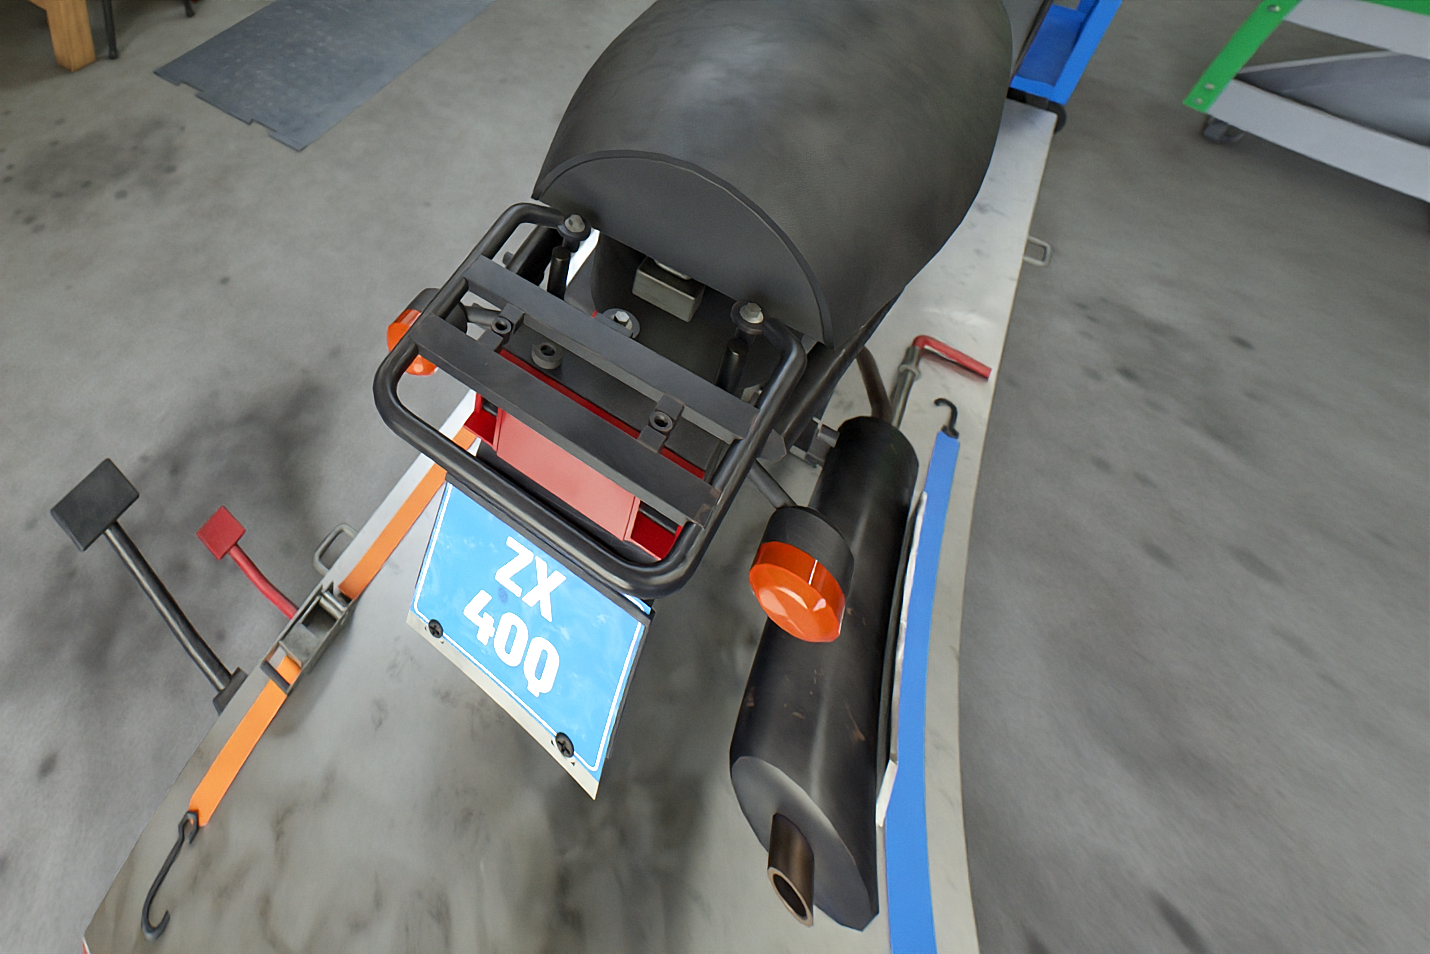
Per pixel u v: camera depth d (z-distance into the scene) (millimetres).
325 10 2606
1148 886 1166
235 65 2370
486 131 2158
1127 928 1141
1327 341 1747
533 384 523
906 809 1010
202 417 1524
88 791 1127
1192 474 1512
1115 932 1137
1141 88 2340
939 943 961
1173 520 1452
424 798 979
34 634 1253
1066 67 2027
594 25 2561
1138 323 1730
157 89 2288
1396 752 1310
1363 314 1806
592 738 600
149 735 1163
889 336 1471
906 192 652
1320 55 2483
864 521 916
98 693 1198
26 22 2548
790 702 755
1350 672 1357
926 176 671
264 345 1644
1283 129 2054
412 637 1095
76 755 1152
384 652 1081
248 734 1015
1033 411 1564
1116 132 2190
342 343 1649
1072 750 1226
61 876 1084
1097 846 1175
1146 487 1484
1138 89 2336
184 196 1964
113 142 2114
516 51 2446
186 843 957
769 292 615
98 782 1132
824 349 667
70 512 1150
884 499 947
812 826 710
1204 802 1225
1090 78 2372
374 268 1797
